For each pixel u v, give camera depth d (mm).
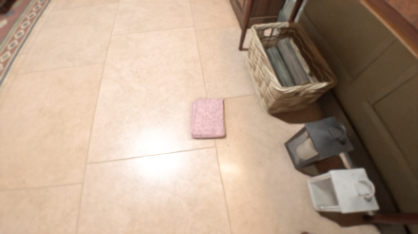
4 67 1066
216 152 806
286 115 906
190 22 1301
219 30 1254
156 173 755
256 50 879
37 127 855
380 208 631
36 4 1462
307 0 931
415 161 517
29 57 1118
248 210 685
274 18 1218
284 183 737
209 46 1167
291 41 992
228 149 813
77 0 1483
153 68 1065
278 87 713
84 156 786
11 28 1287
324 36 852
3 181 712
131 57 1112
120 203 691
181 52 1136
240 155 799
